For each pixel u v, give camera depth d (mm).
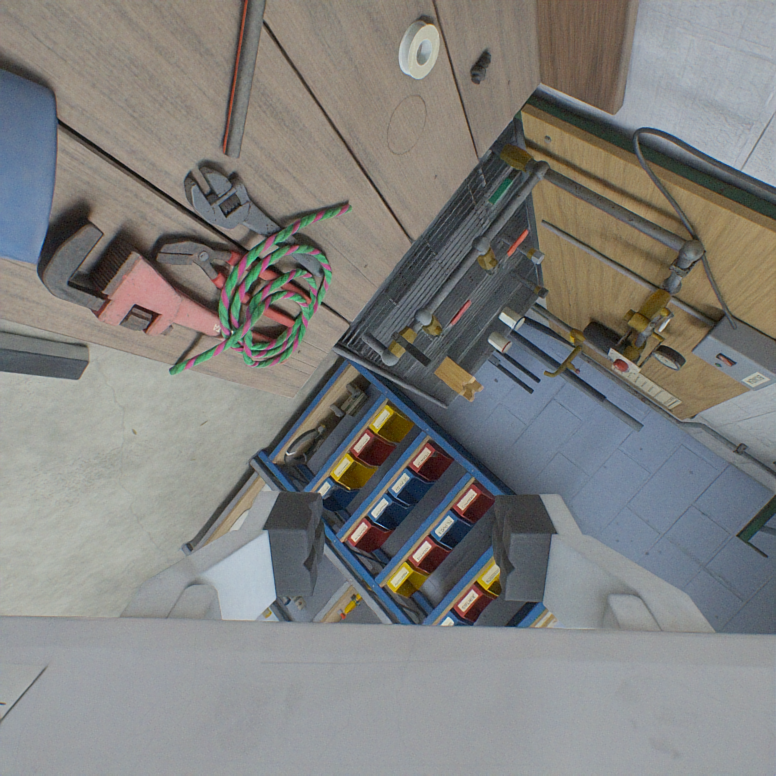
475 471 2194
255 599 96
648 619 71
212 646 59
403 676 55
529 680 54
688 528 2156
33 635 61
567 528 95
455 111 653
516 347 2593
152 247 458
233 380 679
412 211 731
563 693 53
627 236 951
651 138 755
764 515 1631
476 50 606
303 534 96
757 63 540
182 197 448
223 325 553
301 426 2587
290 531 96
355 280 739
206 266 503
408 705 52
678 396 1629
